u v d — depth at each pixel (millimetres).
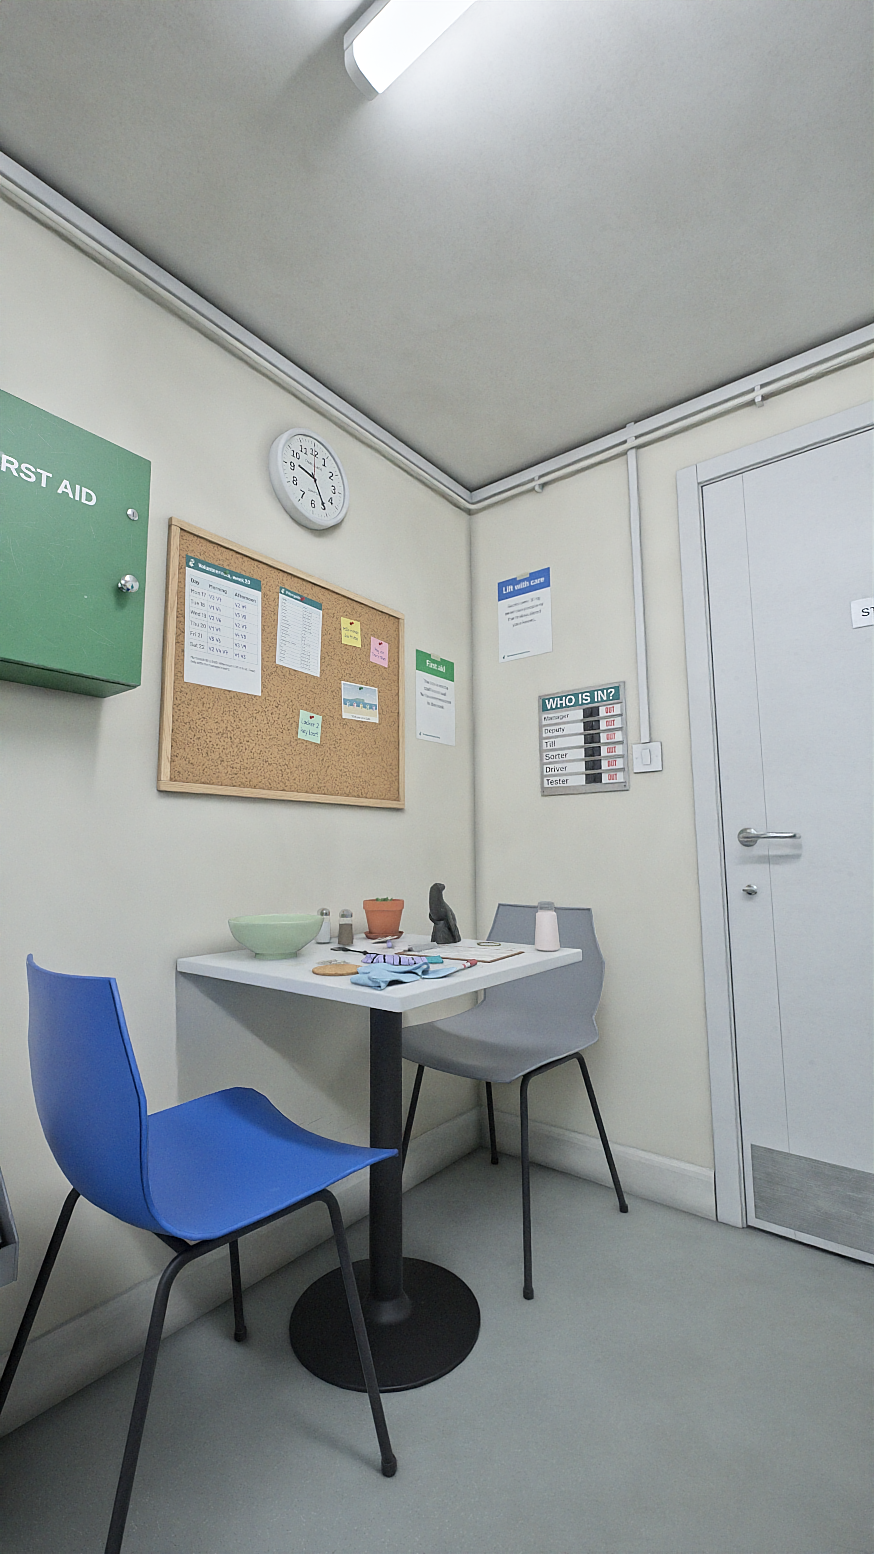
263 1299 1442
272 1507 982
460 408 2027
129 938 1354
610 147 1281
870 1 1063
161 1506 984
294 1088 1645
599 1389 1194
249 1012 1562
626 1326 1352
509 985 2040
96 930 1305
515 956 1425
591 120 1233
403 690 2073
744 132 1256
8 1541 935
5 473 1105
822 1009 1646
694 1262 1562
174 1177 1064
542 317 1685
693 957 1846
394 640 2072
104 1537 940
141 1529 951
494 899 2271
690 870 1873
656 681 1984
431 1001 1088
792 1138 1661
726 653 1867
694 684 1899
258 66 1145
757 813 1779
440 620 2288
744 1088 1739
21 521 1118
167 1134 1197
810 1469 1036
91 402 1385
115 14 1073
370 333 1733
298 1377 1226
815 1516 963
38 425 1153
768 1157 1689
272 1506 983
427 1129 2019
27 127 1239
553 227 1443
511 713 2296
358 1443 1087
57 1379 1175
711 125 1243
